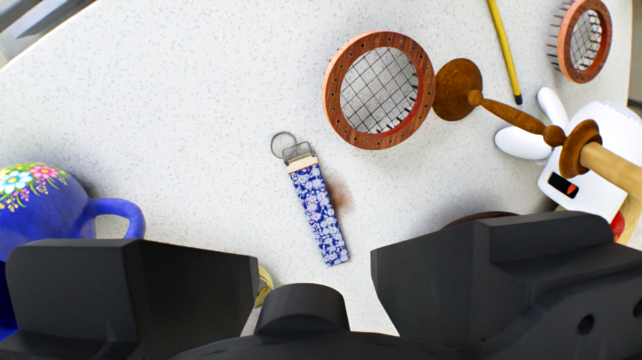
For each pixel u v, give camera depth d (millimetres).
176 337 64
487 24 274
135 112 222
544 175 285
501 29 273
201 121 241
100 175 233
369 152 298
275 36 230
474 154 339
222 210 280
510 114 232
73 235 173
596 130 175
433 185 340
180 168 252
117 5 186
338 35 243
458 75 278
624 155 225
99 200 213
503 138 323
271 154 271
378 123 288
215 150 255
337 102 237
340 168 297
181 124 237
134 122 225
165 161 246
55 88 194
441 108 293
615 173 156
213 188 269
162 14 199
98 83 204
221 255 90
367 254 356
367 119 283
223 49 223
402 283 93
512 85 309
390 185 323
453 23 264
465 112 299
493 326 50
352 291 377
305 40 237
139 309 53
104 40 193
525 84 318
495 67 297
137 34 199
